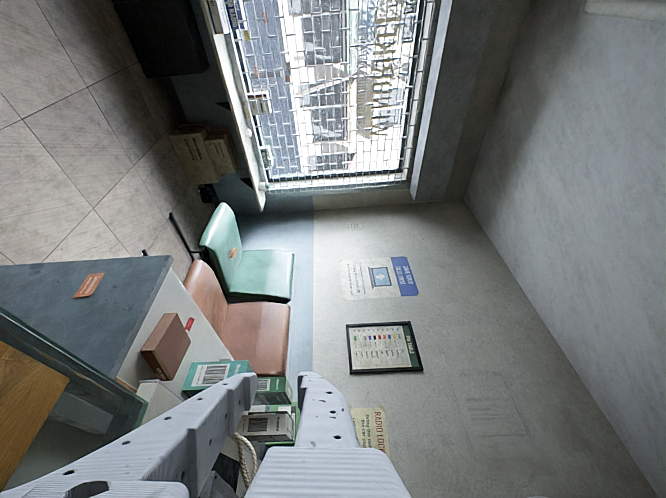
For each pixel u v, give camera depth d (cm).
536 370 170.8
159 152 206.5
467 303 207.7
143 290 56.2
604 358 150.1
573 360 170.2
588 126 150.7
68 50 137.4
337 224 284.5
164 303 62.9
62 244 128.0
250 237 280.7
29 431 25.3
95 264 62.8
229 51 199.3
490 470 139.4
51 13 129.8
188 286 151.6
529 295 205.3
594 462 138.4
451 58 185.6
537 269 195.5
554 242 178.9
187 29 176.6
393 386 170.8
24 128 115.1
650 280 125.7
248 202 296.9
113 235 158.1
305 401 7.6
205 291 159.0
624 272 136.8
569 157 163.8
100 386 33.2
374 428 155.7
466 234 259.5
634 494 129.4
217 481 49.8
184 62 188.9
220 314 182.7
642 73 123.7
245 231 288.1
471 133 248.0
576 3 153.1
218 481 50.2
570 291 169.1
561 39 164.1
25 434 25.0
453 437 150.2
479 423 153.8
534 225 195.7
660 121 118.1
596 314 153.1
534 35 184.5
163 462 5.5
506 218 226.5
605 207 144.2
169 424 6.6
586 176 153.7
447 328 194.9
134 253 173.8
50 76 127.4
